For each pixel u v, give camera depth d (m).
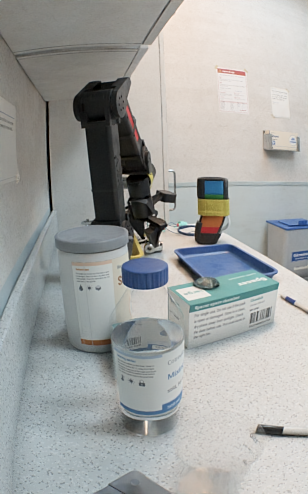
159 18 0.407
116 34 0.470
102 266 0.428
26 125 0.712
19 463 0.238
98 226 0.510
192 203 1.923
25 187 0.704
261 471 0.225
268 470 0.224
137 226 0.943
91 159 0.591
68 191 1.200
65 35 0.447
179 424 0.312
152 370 0.267
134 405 0.282
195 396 0.358
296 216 2.093
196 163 1.868
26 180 0.719
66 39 0.468
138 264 0.279
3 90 0.463
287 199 2.046
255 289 0.484
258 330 0.500
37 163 0.910
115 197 0.614
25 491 0.199
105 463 0.254
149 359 0.264
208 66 1.732
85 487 0.219
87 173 1.197
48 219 1.014
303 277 1.923
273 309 0.513
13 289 0.468
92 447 0.277
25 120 0.695
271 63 1.792
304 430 0.259
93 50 0.551
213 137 1.849
